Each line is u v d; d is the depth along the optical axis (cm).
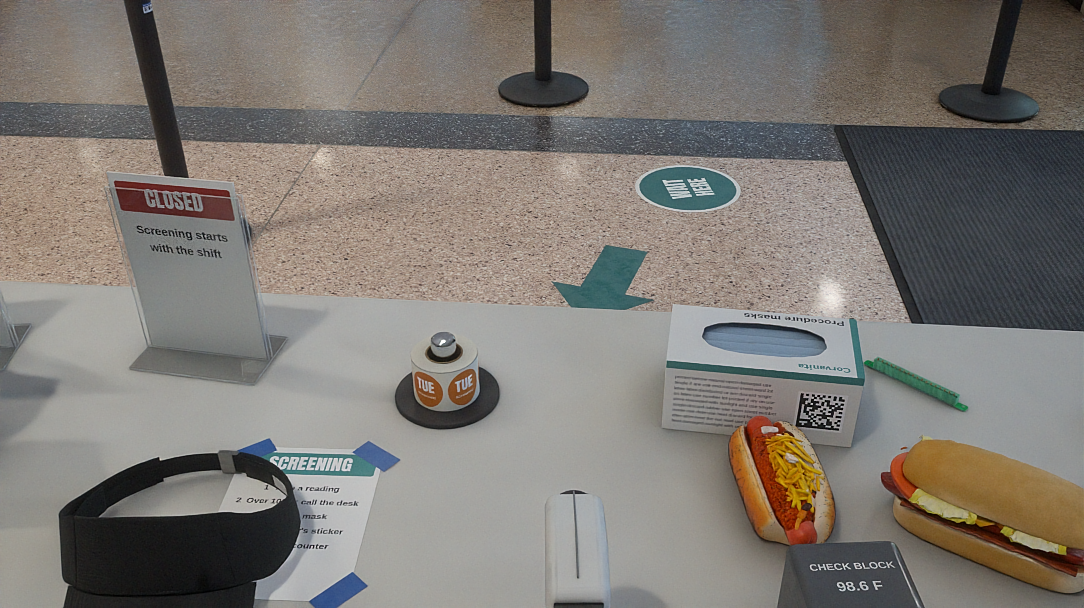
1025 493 81.8
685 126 349.5
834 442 99.1
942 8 456.7
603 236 285.8
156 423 103.9
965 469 84.3
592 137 343.0
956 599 83.2
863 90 374.9
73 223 297.5
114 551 78.2
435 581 85.8
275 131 351.6
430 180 317.4
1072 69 390.3
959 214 291.9
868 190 305.4
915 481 86.5
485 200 305.4
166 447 100.8
